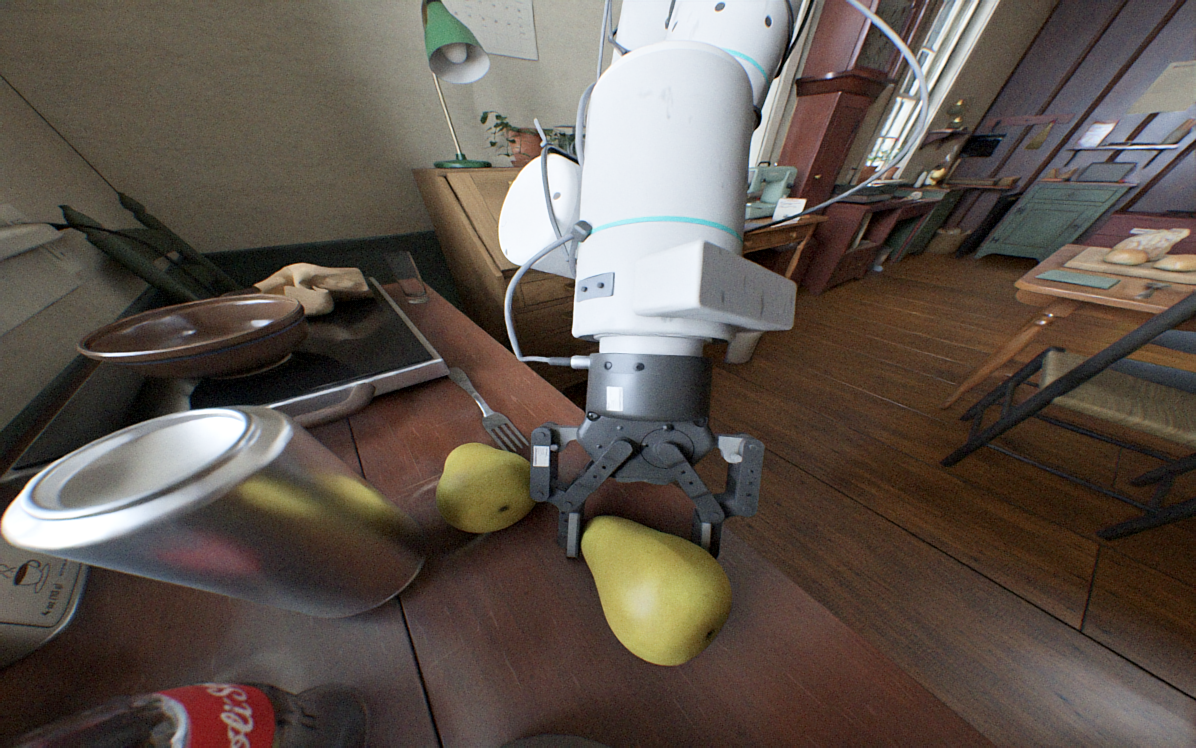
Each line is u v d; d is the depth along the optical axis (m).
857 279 2.898
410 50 0.916
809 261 2.483
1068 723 0.631
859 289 2.731
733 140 0.170
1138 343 0.725
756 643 0.179
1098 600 0.806
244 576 0.122
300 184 0.955
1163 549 0.909
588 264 0.183
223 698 0.102
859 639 0.181
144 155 0.783
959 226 3.795
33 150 0.601
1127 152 2.842
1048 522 0.979
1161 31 2.515
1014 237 3.290
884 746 0.148
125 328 0.314
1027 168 3.261
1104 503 1.031
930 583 0.840
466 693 0.163
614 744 0.149
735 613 0.191
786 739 0.150
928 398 1.485
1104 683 0.679
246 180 0.894
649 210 0.163
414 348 0.384
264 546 0.119
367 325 0.439
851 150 2.401
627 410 0.177
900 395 1.505
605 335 0.189
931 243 3.734
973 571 0.864
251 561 0.119
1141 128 2.751
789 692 0.163
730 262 0.145
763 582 0.205
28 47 0.640
